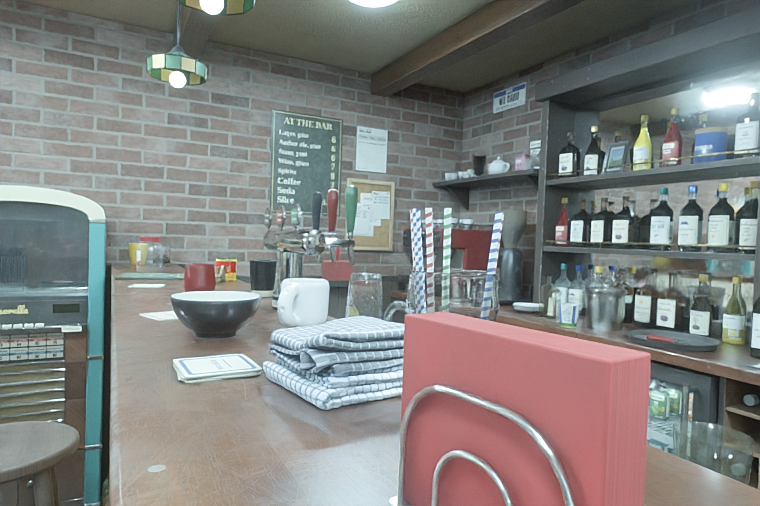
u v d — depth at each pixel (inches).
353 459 16.44
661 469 16.63
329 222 66.58
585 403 9.34
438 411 12.54
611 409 9.10
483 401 11.00
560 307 87.02
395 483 14.94
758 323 67.42
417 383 13.20
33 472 45.33
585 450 9.34
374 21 101.30
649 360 9.77
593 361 9.22
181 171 113.70
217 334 34.24
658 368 71.43
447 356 12.30
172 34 111.61
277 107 122.72
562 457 9.73
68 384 89.44
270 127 122.19
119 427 18.48
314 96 126.83
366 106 133.40
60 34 102.52
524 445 10.44
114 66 106.92
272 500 13.75
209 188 116.57
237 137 118.84
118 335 34.37
